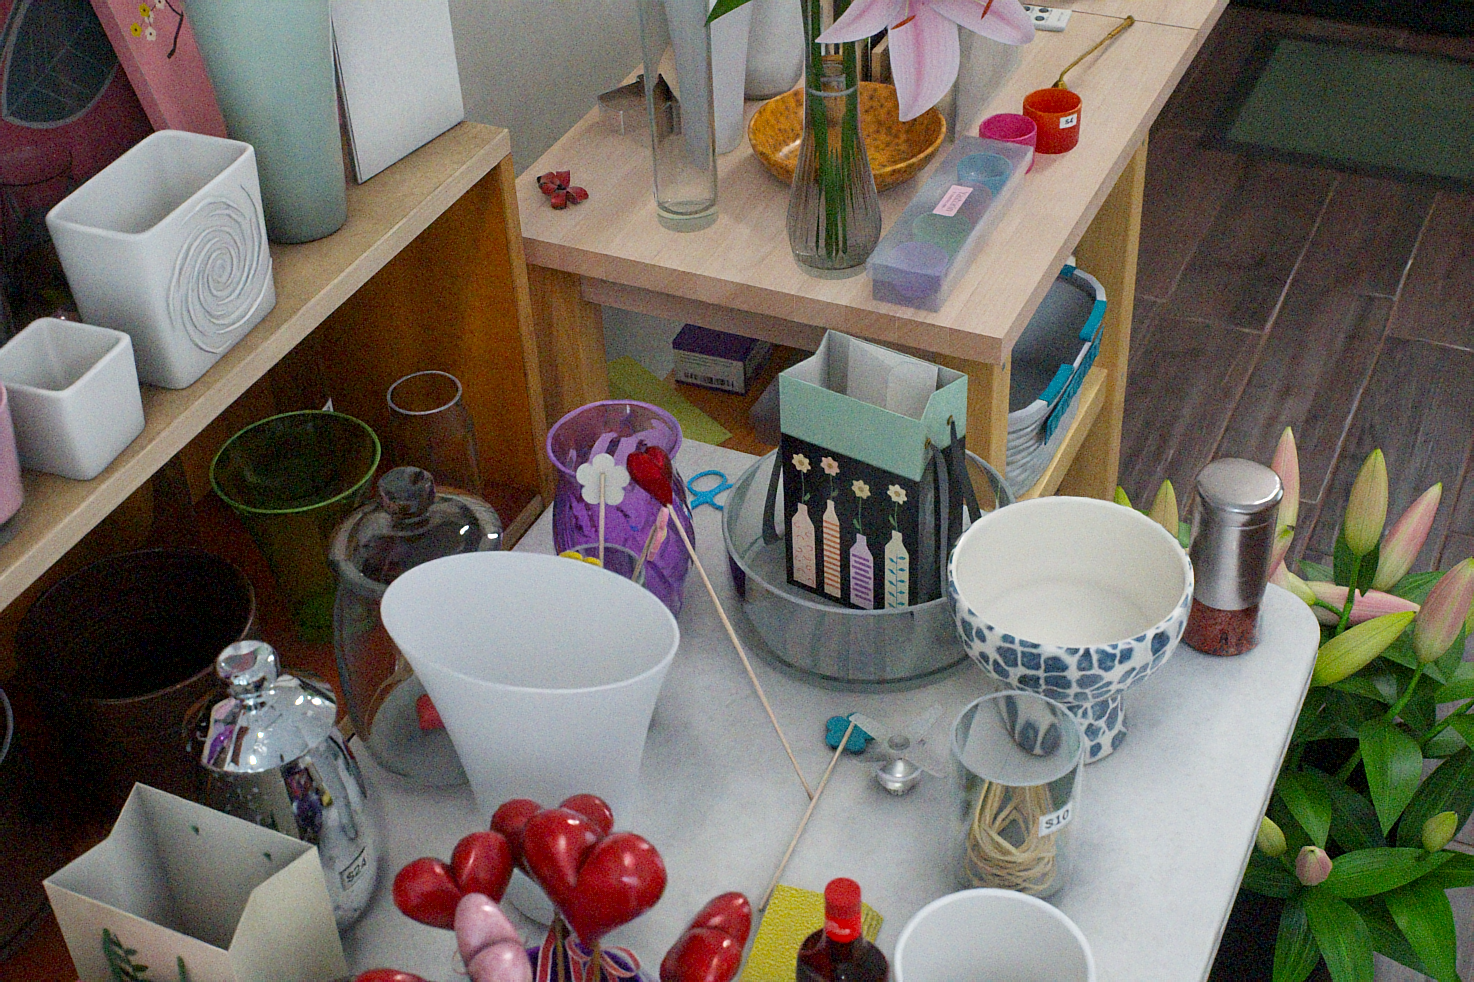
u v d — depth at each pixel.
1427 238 3.285
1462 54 3.797
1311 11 3.968
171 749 1.422
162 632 1.553
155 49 1.434
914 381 1.422
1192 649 1.464
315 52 1.376
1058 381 1.918
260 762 1.172
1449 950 1.707
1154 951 1.249
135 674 1.560
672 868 1.321
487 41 2.121
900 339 1.644
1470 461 2.815
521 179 1.840
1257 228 3.334
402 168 1.545
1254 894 1.848
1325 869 1.646
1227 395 2.965
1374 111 3.627
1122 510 1.376
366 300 1.748
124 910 1.200
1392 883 1.748
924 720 1.353
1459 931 2.168
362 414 1.839
